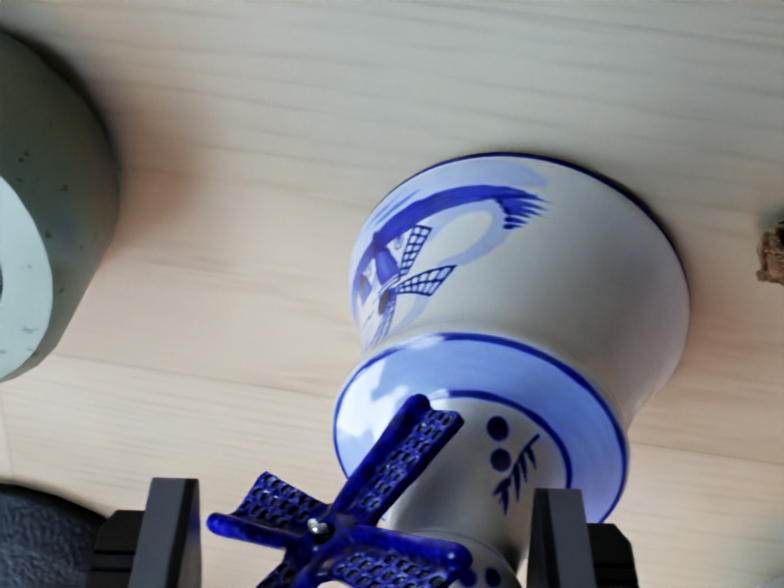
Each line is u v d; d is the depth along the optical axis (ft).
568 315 0.925
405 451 0.846
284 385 1.135
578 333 0.922
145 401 1.171
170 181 1.056
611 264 0.963
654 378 1.005
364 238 1.028
